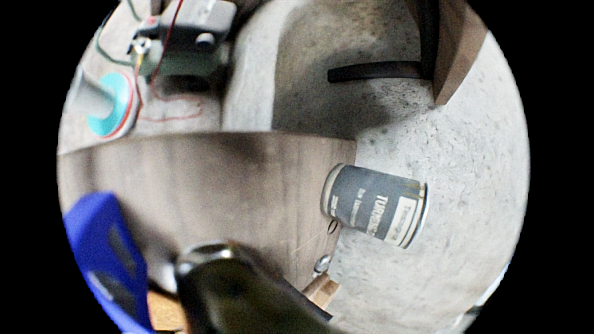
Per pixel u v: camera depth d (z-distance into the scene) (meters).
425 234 0.123
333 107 0.229
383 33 0.123
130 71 0.246
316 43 0.225
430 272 0.099
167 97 0.508
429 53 0.055
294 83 0.290
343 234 0.239
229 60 0.667
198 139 0.057
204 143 0.060
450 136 0.094
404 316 0.101
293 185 0.113
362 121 0.194
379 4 0.096
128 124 0.323
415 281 0.116
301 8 0.224
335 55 0.202
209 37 0.250
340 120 0.223
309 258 0.169
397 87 0.141
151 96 0.427
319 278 0.216
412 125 0.137
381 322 0.139
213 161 0.065
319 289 0.200
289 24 0.269
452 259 0.072
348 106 0.207
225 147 0.068
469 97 0.054
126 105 0.260
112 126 0.215
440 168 0.111
